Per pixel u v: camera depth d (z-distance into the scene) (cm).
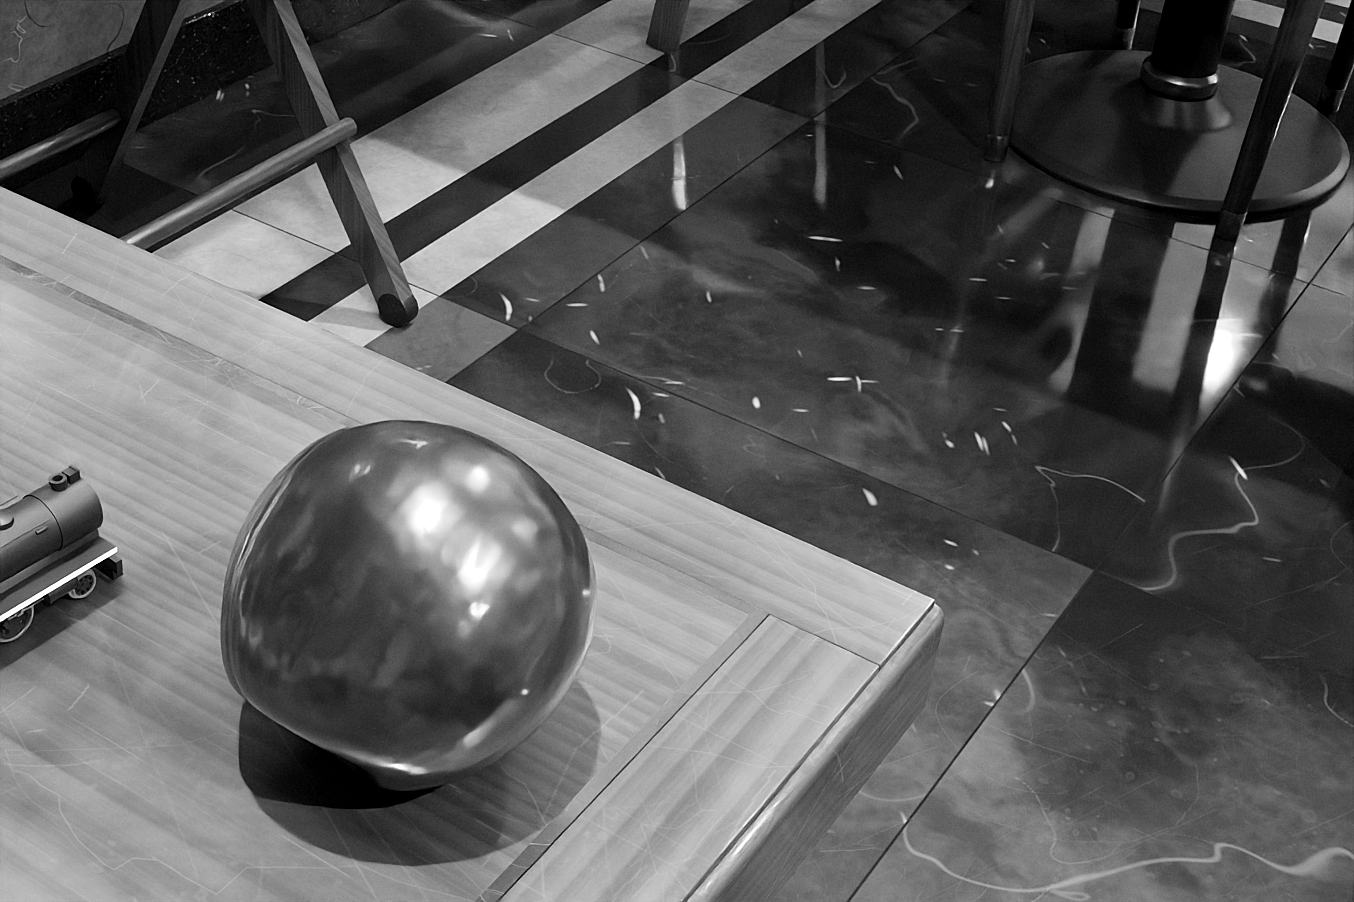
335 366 45.5
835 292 195.2
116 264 48.8
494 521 31.2
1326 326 194.3
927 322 191.3
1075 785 140.0
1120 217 211.1
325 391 44.7
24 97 200.7
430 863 33.2
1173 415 179.9
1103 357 187.6
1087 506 167.7
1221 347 190.1
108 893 32.3
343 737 31.2
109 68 209.5
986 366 185.3
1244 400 182.5
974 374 184.0
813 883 131.3
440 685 30.8
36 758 34.7
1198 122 221.8
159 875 32.7
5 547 36.0
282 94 226.2
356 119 221.8
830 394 180.1
